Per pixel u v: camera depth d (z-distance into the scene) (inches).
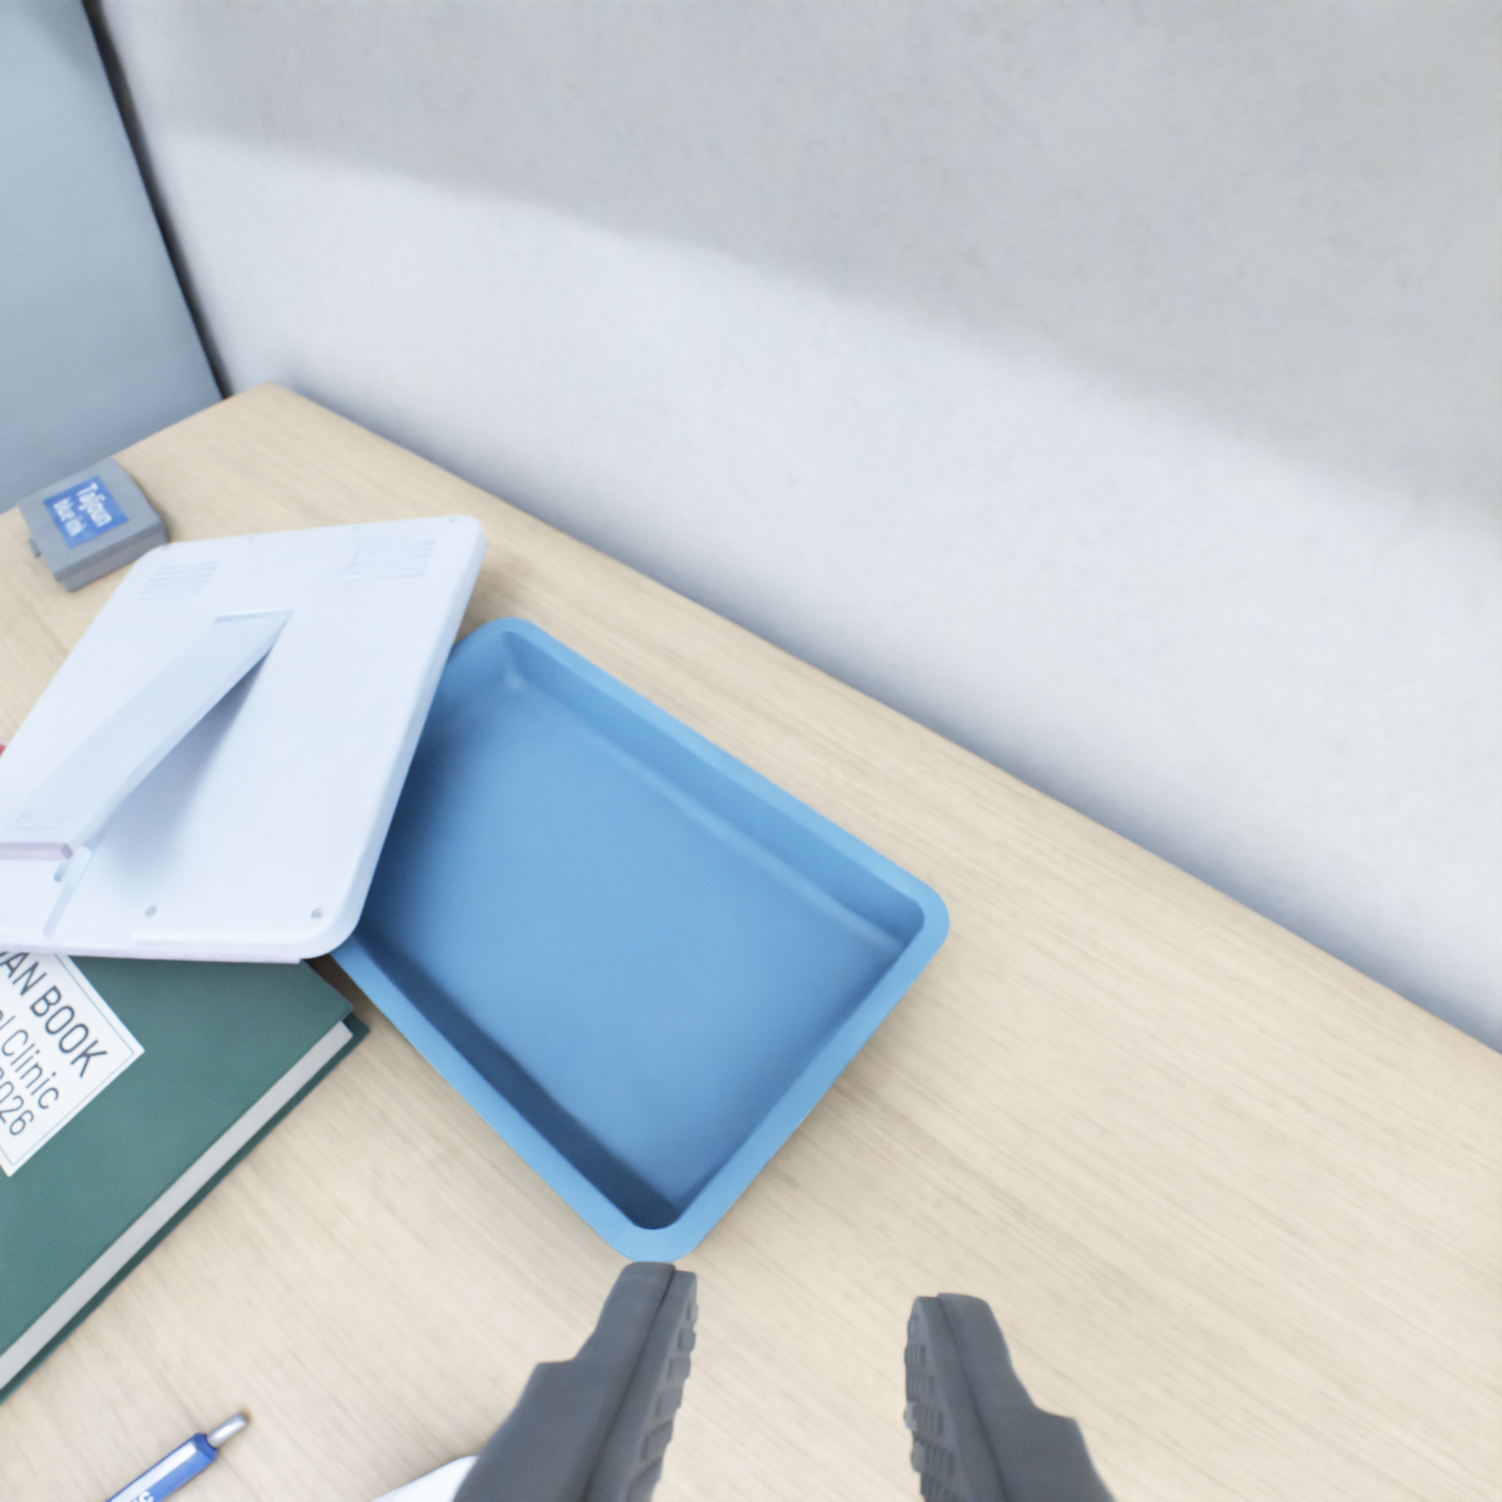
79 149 21.03
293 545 16.67
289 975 11.73
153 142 22.34
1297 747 12.21
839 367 13.37
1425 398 8.58
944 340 11.99
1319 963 13.11
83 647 15.21
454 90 14.50
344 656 14.29
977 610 14.61
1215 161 8.53
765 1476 8.80
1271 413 9.80
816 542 16.02
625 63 12.17
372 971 11.30
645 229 13.98
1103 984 12.90
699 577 18.84
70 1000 11.25
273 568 16.21
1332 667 11.16
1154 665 13.02
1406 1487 8.36
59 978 11.46
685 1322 4.38
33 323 22.45
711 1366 9.56
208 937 10.89
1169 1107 11.65
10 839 10.07
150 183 23.95
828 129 11.03
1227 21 7.60
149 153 22.88
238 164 20.28
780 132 11.47
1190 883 14.09
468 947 12.89
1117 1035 12.36
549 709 16.02
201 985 11.56
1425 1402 8.96
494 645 15.76
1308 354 9.13
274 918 10.98
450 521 16.74
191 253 24.93
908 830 14.71
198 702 12.74
